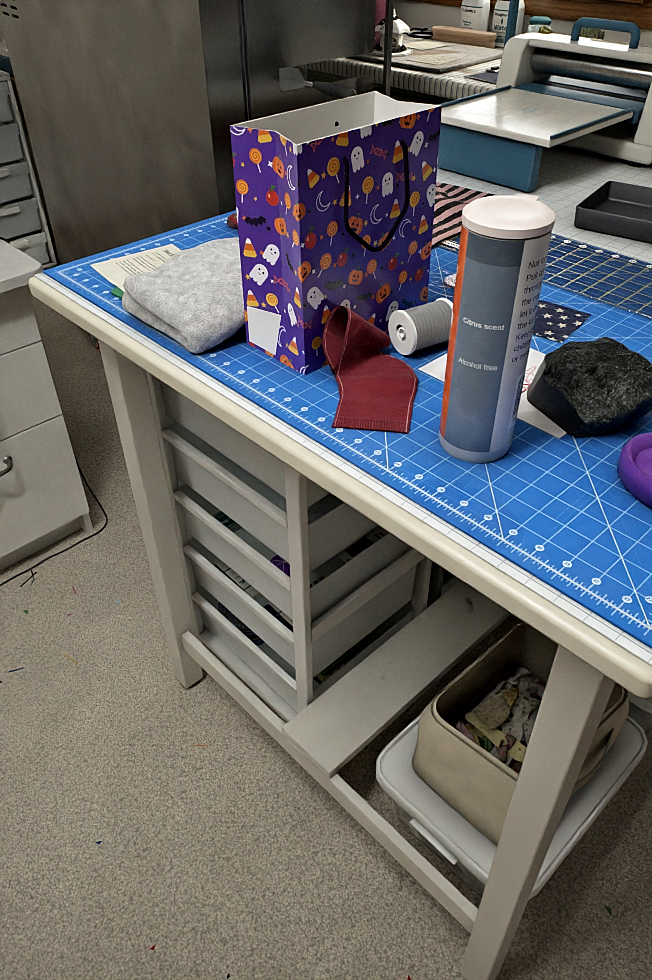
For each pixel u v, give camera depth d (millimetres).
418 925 1223
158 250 1064
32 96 2130
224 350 842
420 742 1164
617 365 708
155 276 856
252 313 822
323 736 1267
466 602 1497
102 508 2015
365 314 823
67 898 1259
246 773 1431
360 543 1389
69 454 1773
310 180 681
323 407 751
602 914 1235
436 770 1155
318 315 770
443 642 1420
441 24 2603
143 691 1575
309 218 701
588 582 564
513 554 588
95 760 1454
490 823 1113
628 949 1195
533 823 804
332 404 755
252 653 1410
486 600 1501
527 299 579
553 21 2324
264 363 819
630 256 1030
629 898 1253
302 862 1302
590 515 623
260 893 1263
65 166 2154
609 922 1225
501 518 621
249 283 803
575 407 699
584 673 635
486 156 1270
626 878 1278
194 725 1512
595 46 1351
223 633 1538
